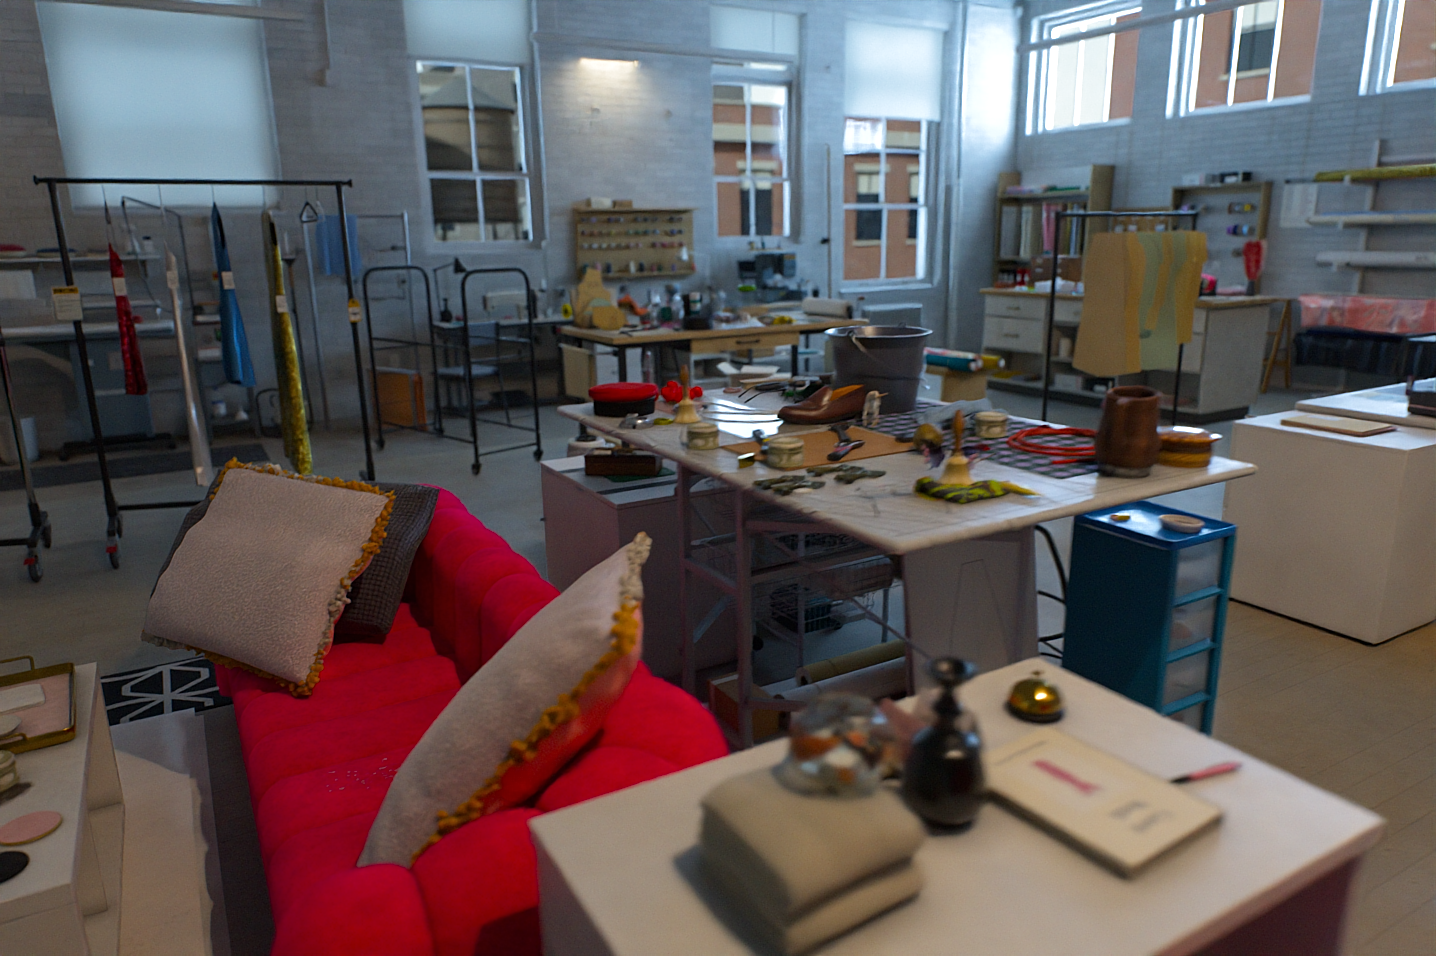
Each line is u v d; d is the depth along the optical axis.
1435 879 2.197
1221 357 7.103
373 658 2.546
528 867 1.325
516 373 8.491
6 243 6.694
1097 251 5.526
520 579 2.319
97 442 4.516
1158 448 2.027
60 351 6.576
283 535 2.462
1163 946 0.975
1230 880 1.071
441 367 8.377
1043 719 1.408
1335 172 7.876
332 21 7.405
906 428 2.578
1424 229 7.700
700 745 1.571
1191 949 1.003
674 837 1.163
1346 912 1.202
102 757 2.454
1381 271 8.011
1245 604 3.802
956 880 1.078
